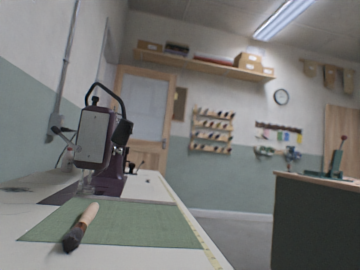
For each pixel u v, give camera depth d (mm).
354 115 3239
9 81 645
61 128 980
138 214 448
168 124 2700
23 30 677
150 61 2861
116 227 362
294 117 3212
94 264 246
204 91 2986
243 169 2974
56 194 521
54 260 244
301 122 3226
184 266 267
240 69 2790
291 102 3229
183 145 2852
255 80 3062
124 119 474
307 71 3277
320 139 3257
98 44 1625
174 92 2758
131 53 2850
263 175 3021
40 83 833
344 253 987
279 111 3175
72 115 1265
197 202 2807
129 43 2859
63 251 266
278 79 3228
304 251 1213
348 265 959
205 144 2754
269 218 2956
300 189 1308
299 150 3170
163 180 994
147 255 283
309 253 1178
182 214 487
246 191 2949
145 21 2932
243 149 3005
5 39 601
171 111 2725
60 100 1004
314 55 3398
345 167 3117
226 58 2847
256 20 2798
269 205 2991
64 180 695
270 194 3011
